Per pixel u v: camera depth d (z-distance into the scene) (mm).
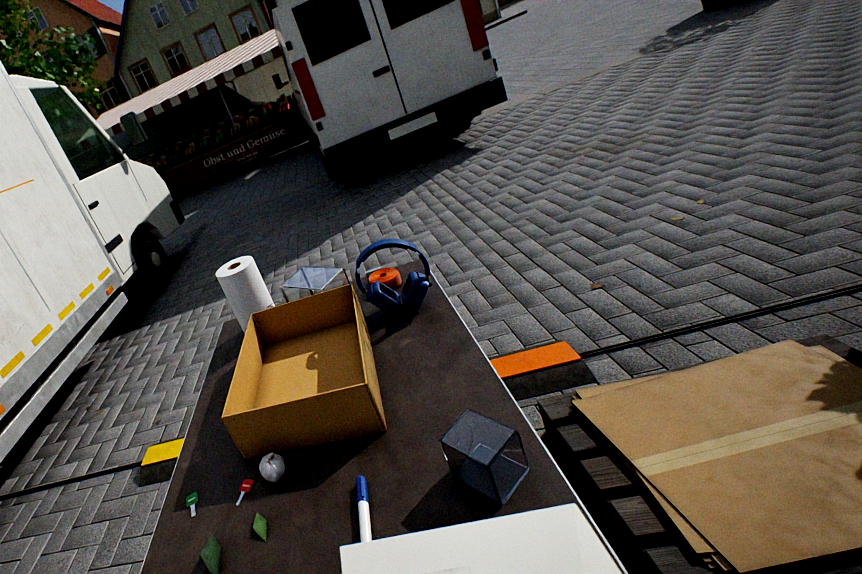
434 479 689
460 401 804
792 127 2566
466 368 871
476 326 2143
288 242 4443
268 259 4228
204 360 2960
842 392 1103
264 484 818
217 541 749
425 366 923
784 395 1152
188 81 9894
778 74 3278
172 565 743
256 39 10323
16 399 2388
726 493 1016
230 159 10509
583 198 2819
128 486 2132
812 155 2261
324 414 822
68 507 2174
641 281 1957
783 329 1488
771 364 1237
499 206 3218
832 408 1081
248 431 868
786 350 1254
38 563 1923
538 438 681
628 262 2103
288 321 1220
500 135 4744
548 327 1938
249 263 1273
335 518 698
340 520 692
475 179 3888
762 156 2431
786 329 1484
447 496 656
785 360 1231
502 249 2673
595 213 2605
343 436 833
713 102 3307
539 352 1765
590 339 1791
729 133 2800
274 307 1212
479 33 4485
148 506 1959
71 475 2403
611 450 1248
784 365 1220
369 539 632
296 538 695
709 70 3932
